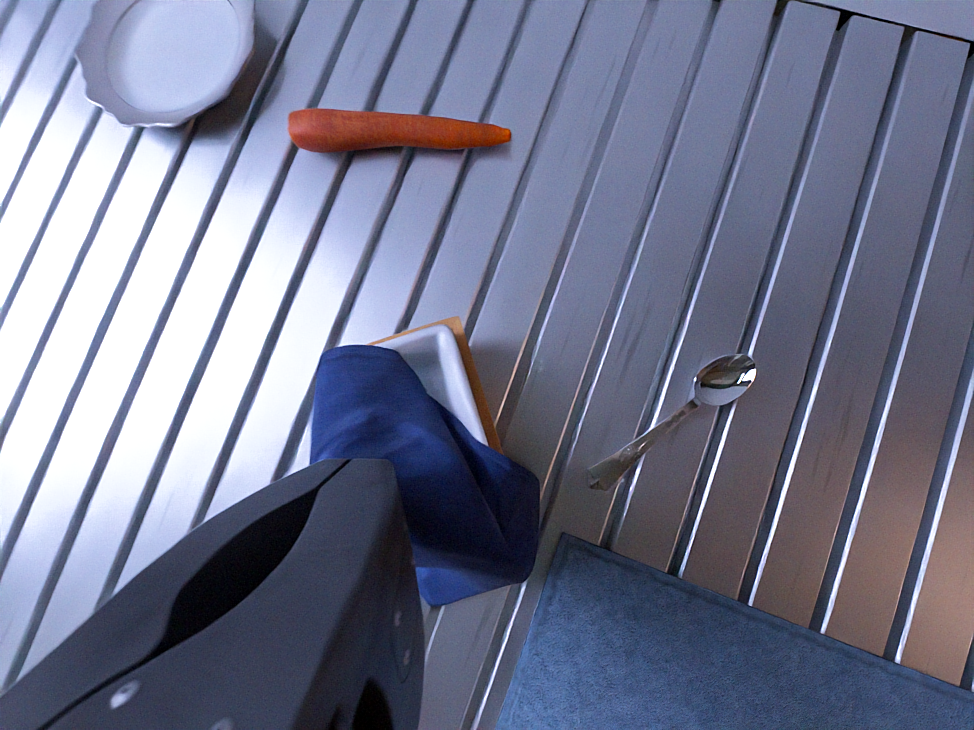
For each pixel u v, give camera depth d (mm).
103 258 282
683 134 256
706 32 275
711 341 241
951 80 246
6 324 283
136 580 85
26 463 269
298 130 252
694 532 230
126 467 263
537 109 267
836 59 257
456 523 169
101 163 291
